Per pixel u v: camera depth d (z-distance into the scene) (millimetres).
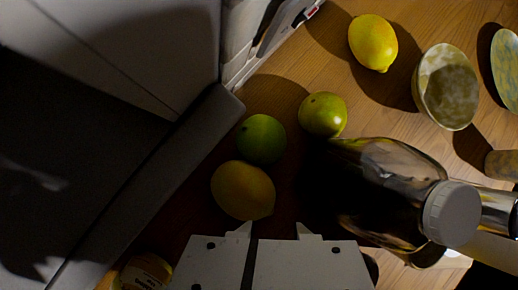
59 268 186
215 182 345
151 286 280
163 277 316
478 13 509
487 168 486
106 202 193
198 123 208
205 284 155
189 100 188
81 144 190
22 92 180
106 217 193
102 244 191
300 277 164
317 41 430
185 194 389
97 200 192
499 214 219
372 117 445
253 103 410
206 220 393
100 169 193
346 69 438
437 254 370
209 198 395
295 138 420
